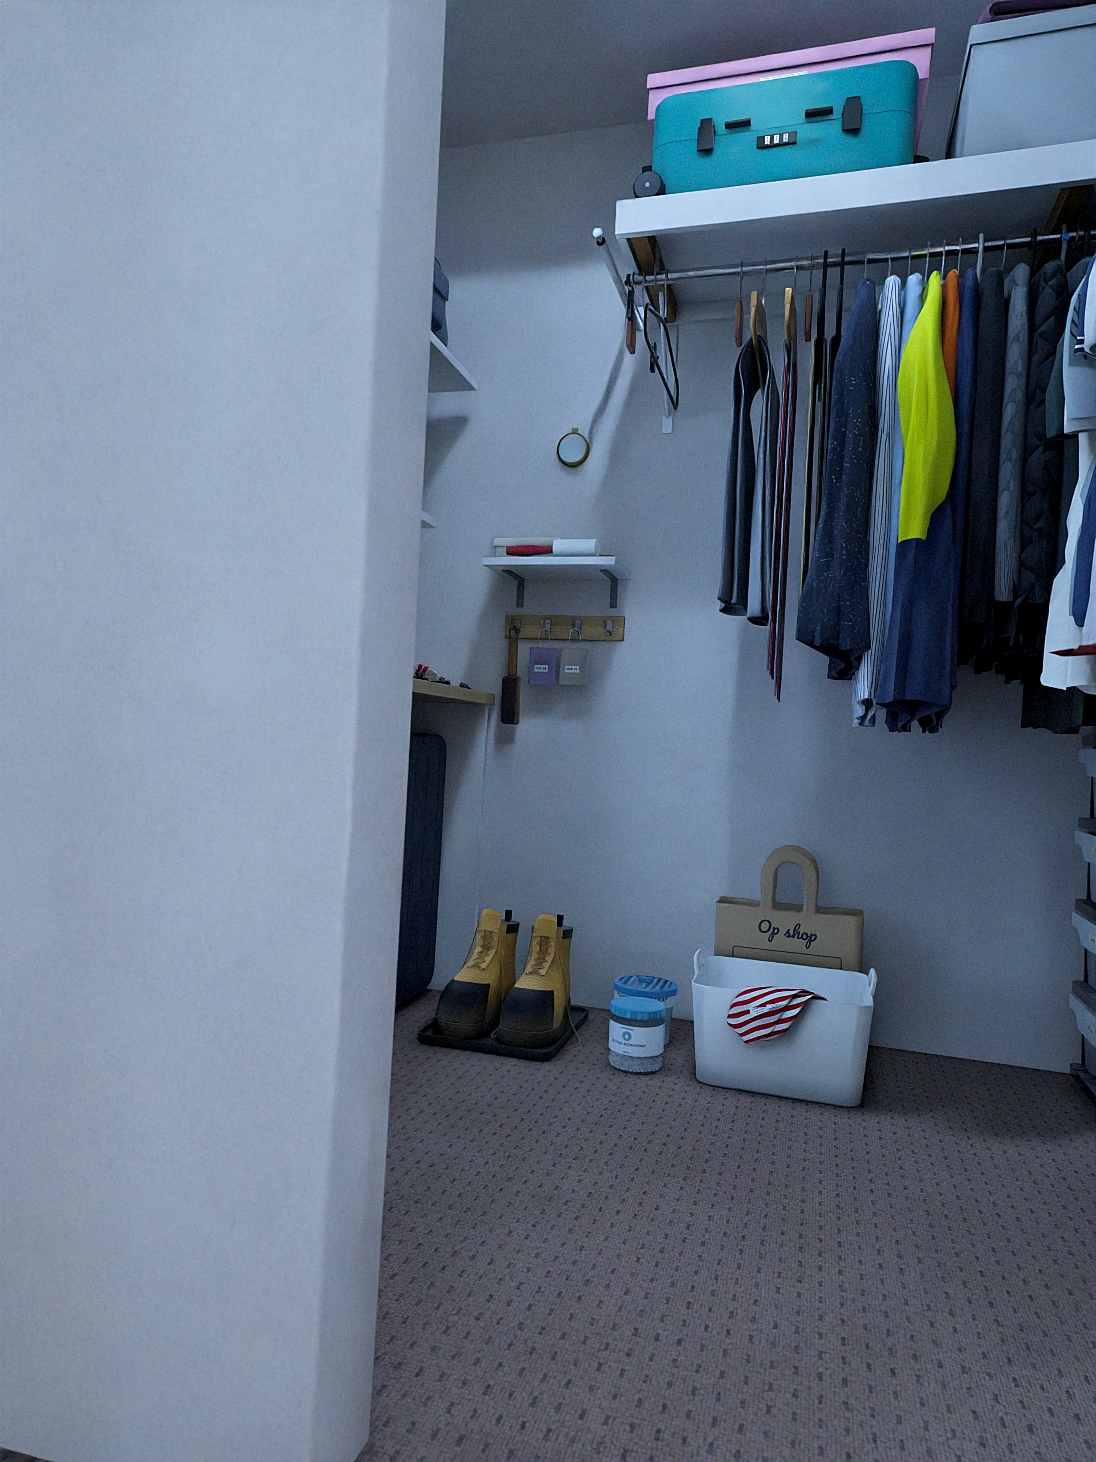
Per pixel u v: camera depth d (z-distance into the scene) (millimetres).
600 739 2299
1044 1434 926
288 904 784
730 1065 1779
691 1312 1078
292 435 794
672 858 2243
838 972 1982
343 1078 782
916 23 1981
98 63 856
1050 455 1562
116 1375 815
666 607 2262
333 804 775
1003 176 1690
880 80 1787
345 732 773
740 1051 1772
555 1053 1912
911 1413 940
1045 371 1568
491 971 2060
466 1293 1091
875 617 1629
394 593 830
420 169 844
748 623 2208
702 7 1961
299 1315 770
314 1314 767
